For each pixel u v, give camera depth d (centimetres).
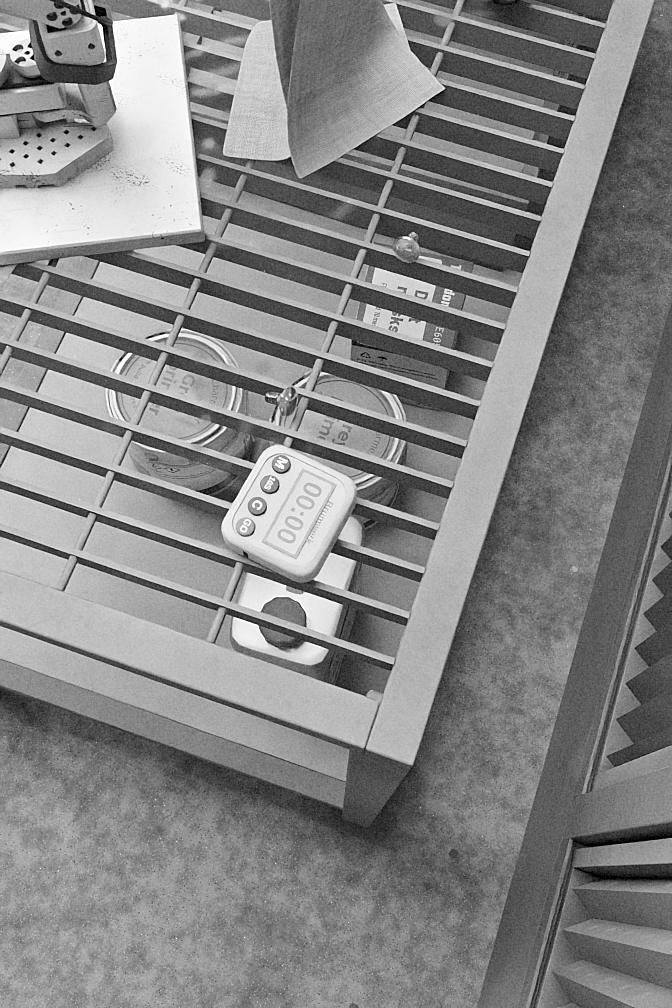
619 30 80.0
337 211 76.1
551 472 160.3
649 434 148.2
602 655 128.8
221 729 125.2
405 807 144.1
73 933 138.7
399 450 120.2
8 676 126.7
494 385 70.3
